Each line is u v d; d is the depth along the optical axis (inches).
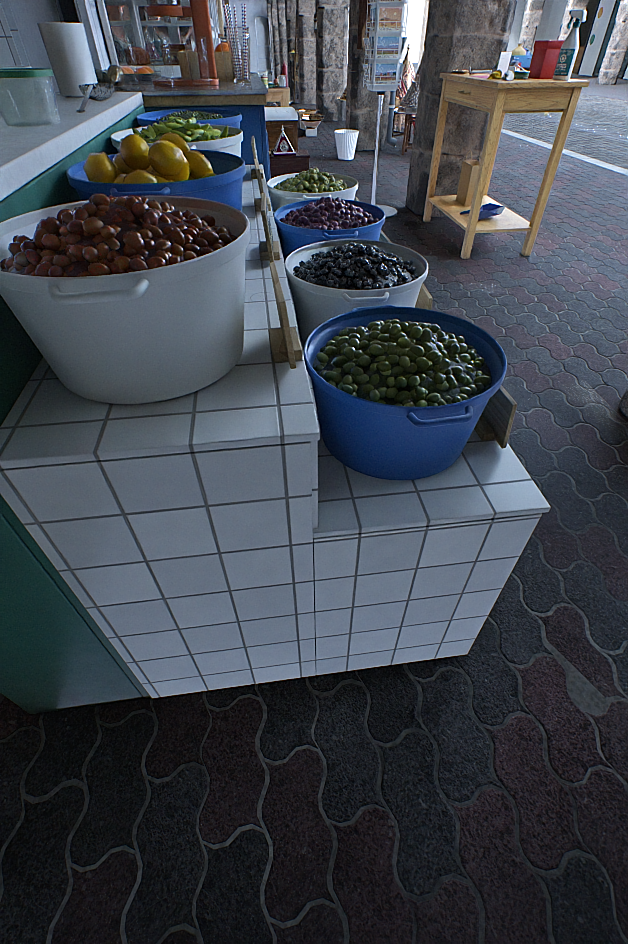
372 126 215.89
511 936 27.55
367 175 182.68
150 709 36.97
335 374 25.28
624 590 44.80
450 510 25.56
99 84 47.97
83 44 48.00
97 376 19.56
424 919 28.09
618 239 123.25
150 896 28.89
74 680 33.47
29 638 28.54
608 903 28.57
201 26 59.60
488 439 29.93
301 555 25.62
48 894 28.98
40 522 20.96
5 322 21.27
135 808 32.22
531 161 202.58
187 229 19.73
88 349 18.39
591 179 176.23
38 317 17.66
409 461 25.61
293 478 21.18
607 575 46.07
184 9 58.43
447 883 29.28
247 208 45.64
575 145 232.76
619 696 37.66
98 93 46.07
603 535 49.78
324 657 35.78
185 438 19.26
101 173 28.55
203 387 21.79
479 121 123.74
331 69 286.88
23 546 22.48
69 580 24.33
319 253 37.95
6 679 31.93
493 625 42.17
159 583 25.66
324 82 291.03
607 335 83.32
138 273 16.20
